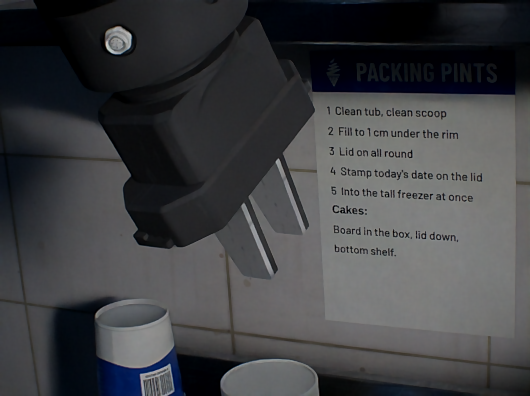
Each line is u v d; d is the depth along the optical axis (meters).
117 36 0.414
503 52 0.937
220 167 0.463
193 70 0.449
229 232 0.513
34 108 1.185
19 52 1.171
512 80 0.941
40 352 1.291
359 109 1.014
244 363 1.034
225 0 0.434
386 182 1.024
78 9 0.413
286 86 0.498
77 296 1.238
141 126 0.447
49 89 1.168
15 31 0.779
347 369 1.106
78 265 1.223
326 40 0.674
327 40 0.674
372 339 1.082
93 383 1.268
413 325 1.056
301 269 1.094
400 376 1.080
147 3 0.411
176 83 0.446
